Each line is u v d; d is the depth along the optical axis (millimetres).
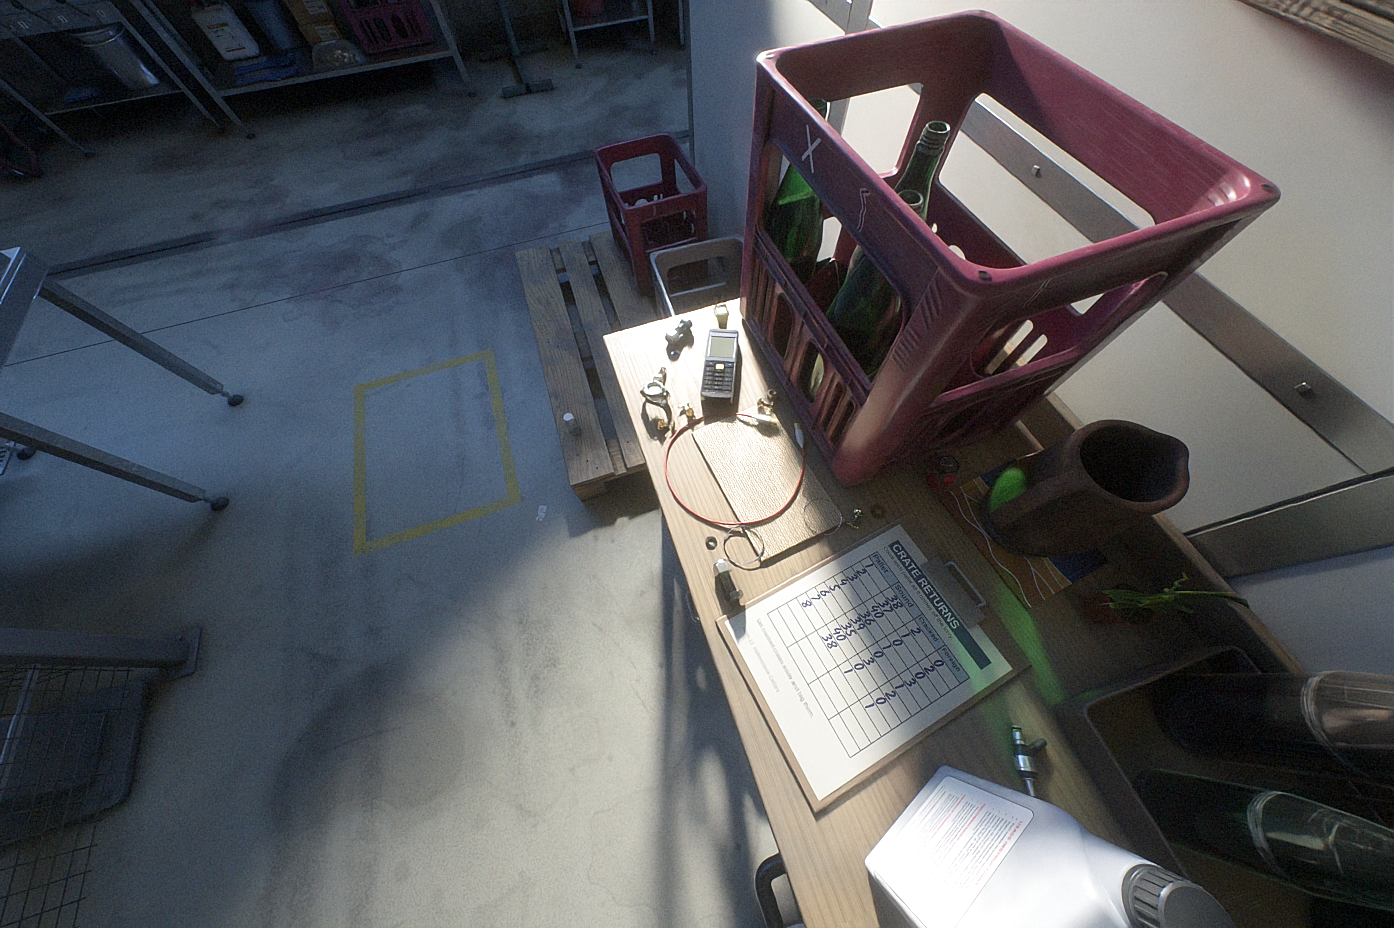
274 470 1571
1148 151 408
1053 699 503
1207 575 504
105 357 1829
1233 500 477
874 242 395
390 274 2026
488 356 1791
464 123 2609
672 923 1013
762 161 524
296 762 1169
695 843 1078
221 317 1921
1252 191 346
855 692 507
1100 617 524
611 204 1740
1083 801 461
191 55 2580
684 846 1076
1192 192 389
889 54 504
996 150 599
